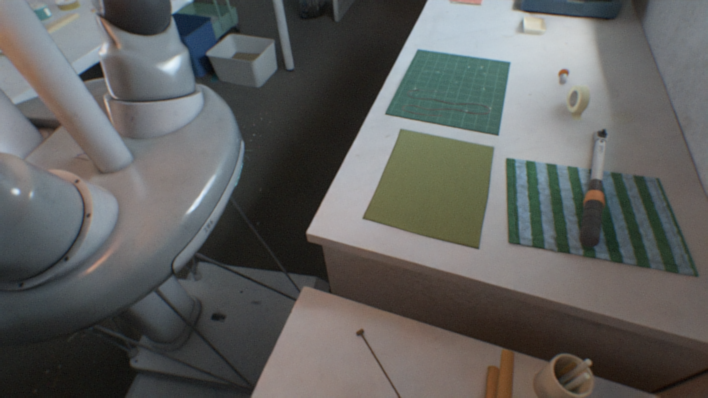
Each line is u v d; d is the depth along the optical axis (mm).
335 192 637
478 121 751
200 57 2479
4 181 365
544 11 1076
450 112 774
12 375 1265
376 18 3092
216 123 630
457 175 653
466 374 527
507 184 631
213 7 2920
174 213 502
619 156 673
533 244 548
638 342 516
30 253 393
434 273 542
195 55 2430
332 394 515
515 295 514
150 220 490
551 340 595
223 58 2330
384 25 2998
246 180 1860
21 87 1017
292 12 3231
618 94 803
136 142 592
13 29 388
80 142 501
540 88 828
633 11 1077
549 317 545
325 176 1861
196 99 630
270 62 2472
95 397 1210
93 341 1335
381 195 627
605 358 580
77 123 479
